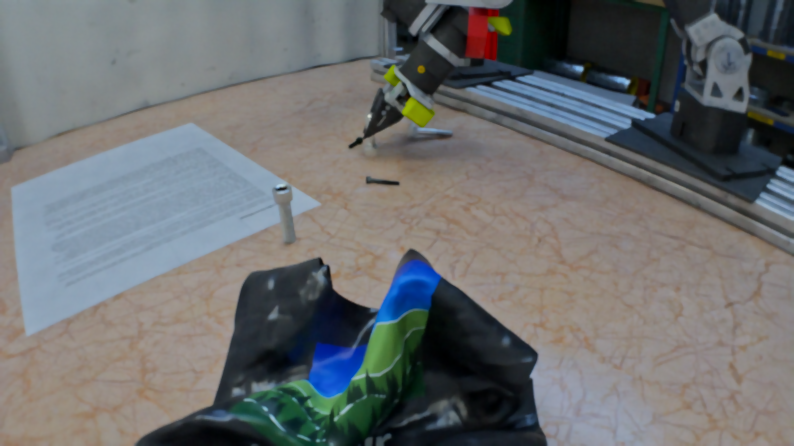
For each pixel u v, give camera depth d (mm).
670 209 500
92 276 400
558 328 347
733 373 292
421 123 526
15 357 304
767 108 1971
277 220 484
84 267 411
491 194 529
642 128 582
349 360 316
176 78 883
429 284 255
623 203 512
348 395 236
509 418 276
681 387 288
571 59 2948
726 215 474
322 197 526
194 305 371
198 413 217
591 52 3121
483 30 518
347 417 231
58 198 540
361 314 337
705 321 342
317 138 680
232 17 903
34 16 655
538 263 418
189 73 899
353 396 234
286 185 427
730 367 297
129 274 404
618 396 288
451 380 291
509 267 414
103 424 263
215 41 903
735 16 2000
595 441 260
